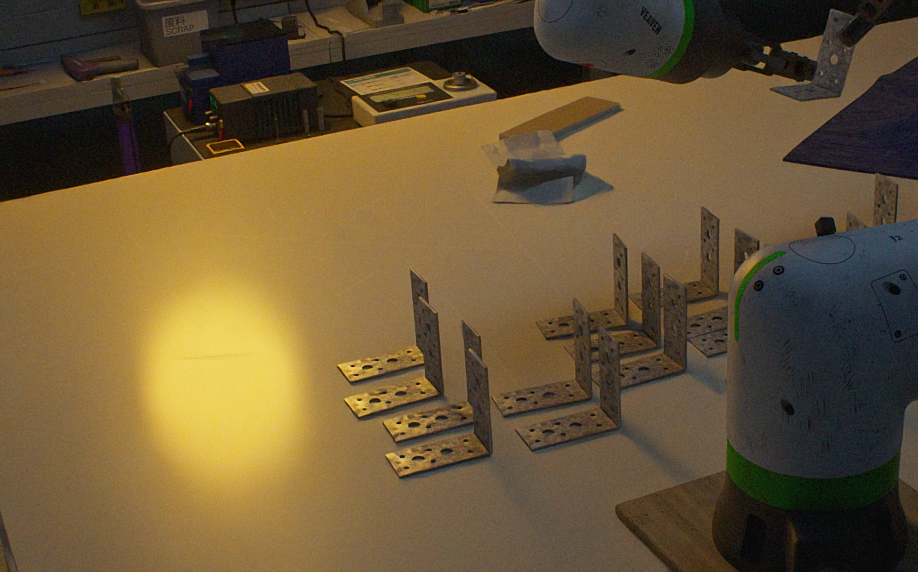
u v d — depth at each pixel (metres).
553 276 1.710
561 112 2.193
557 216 1.866
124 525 1.305
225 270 1.782
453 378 1.508
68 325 1.674
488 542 1.249
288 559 1.245
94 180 4.201
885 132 2.013
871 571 1.146
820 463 1.107
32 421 1.481
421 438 1.407
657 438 1.381
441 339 1.587
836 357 1.070
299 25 3.096
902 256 1.094
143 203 1.996
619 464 1.345
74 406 1.504
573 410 1.436
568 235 1.811
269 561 1.244
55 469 1.396
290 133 2.672
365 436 1.417
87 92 2.805
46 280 1.789
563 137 2.122
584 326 1.427
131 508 1.328
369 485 1.340
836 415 1.088
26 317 1.699
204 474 1.373
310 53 2.953
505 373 1.511
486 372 1.336
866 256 1.093
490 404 1.457
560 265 1.735
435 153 2.096
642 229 1.814
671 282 1.473
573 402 1.448
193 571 1.237
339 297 1.695
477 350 1.398
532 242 1.799
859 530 1.095
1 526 2.157
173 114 2.815
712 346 1.528
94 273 1.799
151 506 1.330
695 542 1.213
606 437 1.388
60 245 1.884
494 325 1.608
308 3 3.132
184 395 1.511
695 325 1.578
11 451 1.430
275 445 1.412
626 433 1.392
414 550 1.246
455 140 2.139
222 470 1.377
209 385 1.527
